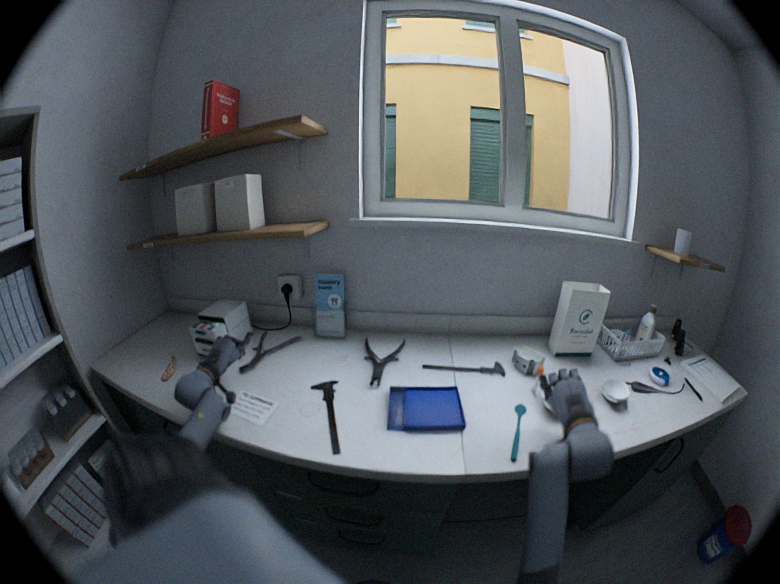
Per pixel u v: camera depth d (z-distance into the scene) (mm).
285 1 523
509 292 860
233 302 816
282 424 519
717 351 788
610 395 509
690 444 421
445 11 572
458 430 520
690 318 800
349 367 736
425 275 867
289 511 635
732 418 532
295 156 760
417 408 579
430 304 902
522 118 695
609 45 500
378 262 866
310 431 510
